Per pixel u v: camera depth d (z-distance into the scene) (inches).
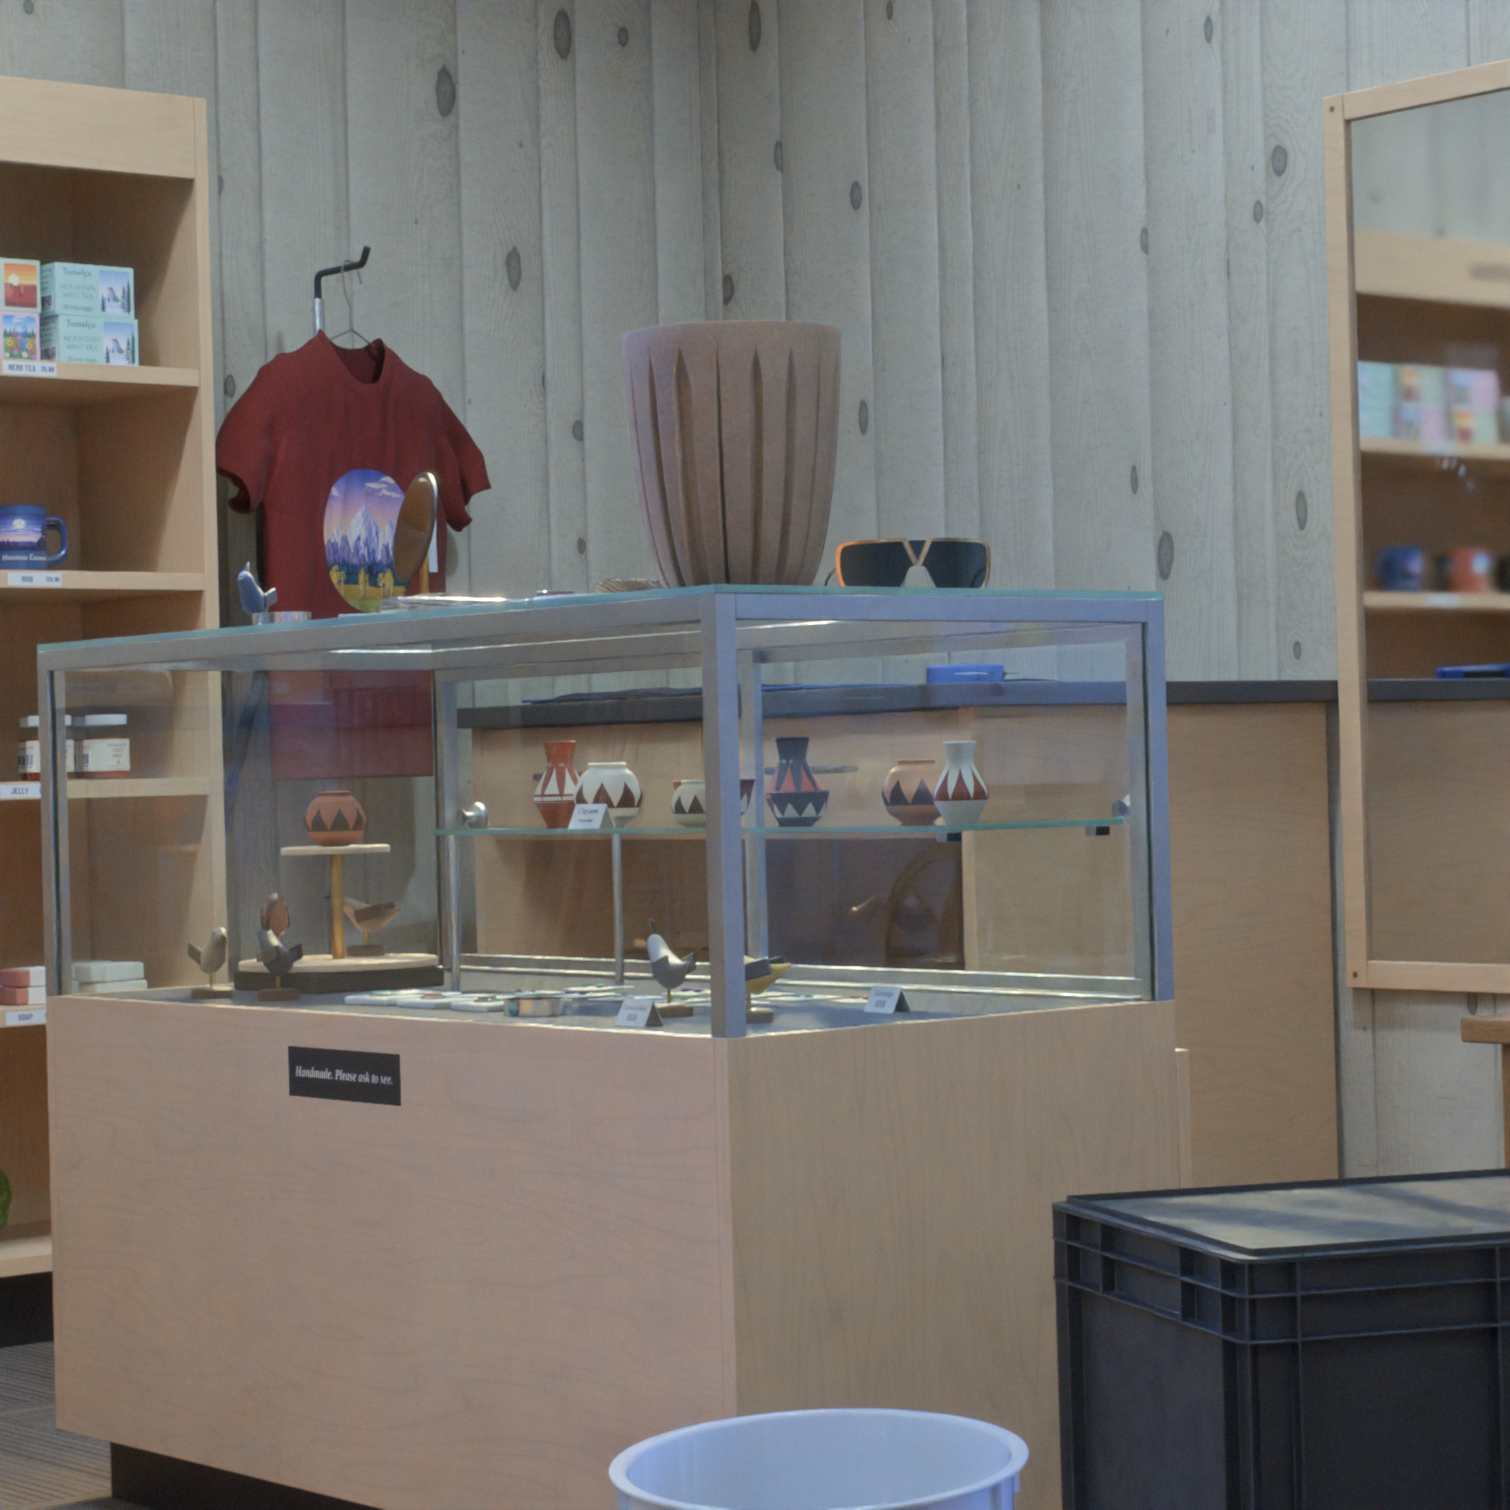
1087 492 226.41
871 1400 127.06
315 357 222.56
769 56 249.30
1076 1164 133.65
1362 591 208.78
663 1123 126.03
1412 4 205.87
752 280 251.09
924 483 237.94
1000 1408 130.97
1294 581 213.39
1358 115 207.93
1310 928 209.40
